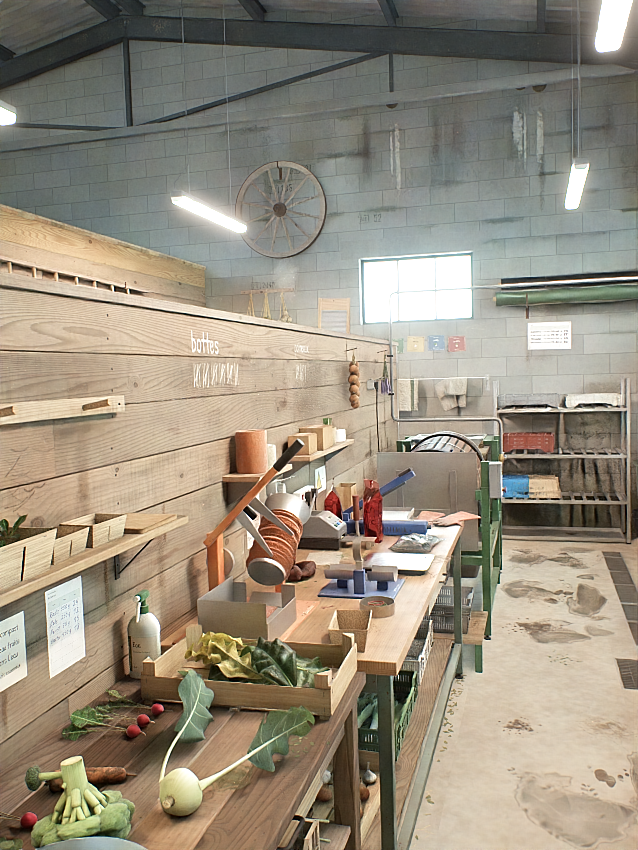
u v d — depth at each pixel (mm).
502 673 4221
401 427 8188
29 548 1495
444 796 3022
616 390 7577
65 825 1273
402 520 3763
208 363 2714
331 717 1838
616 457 7135
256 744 1555
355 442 4913
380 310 8264
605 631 4834
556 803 2949
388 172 8019
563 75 7317
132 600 2188
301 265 8350
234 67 8384
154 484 2322
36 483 1774
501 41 7474
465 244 7861
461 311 8033
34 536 1504
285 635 2344
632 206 7411
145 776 1592
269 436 3325
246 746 1707
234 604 2245
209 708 1909
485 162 7748
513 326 7796
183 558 2505
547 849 2671
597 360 7604
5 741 1664
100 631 2026
